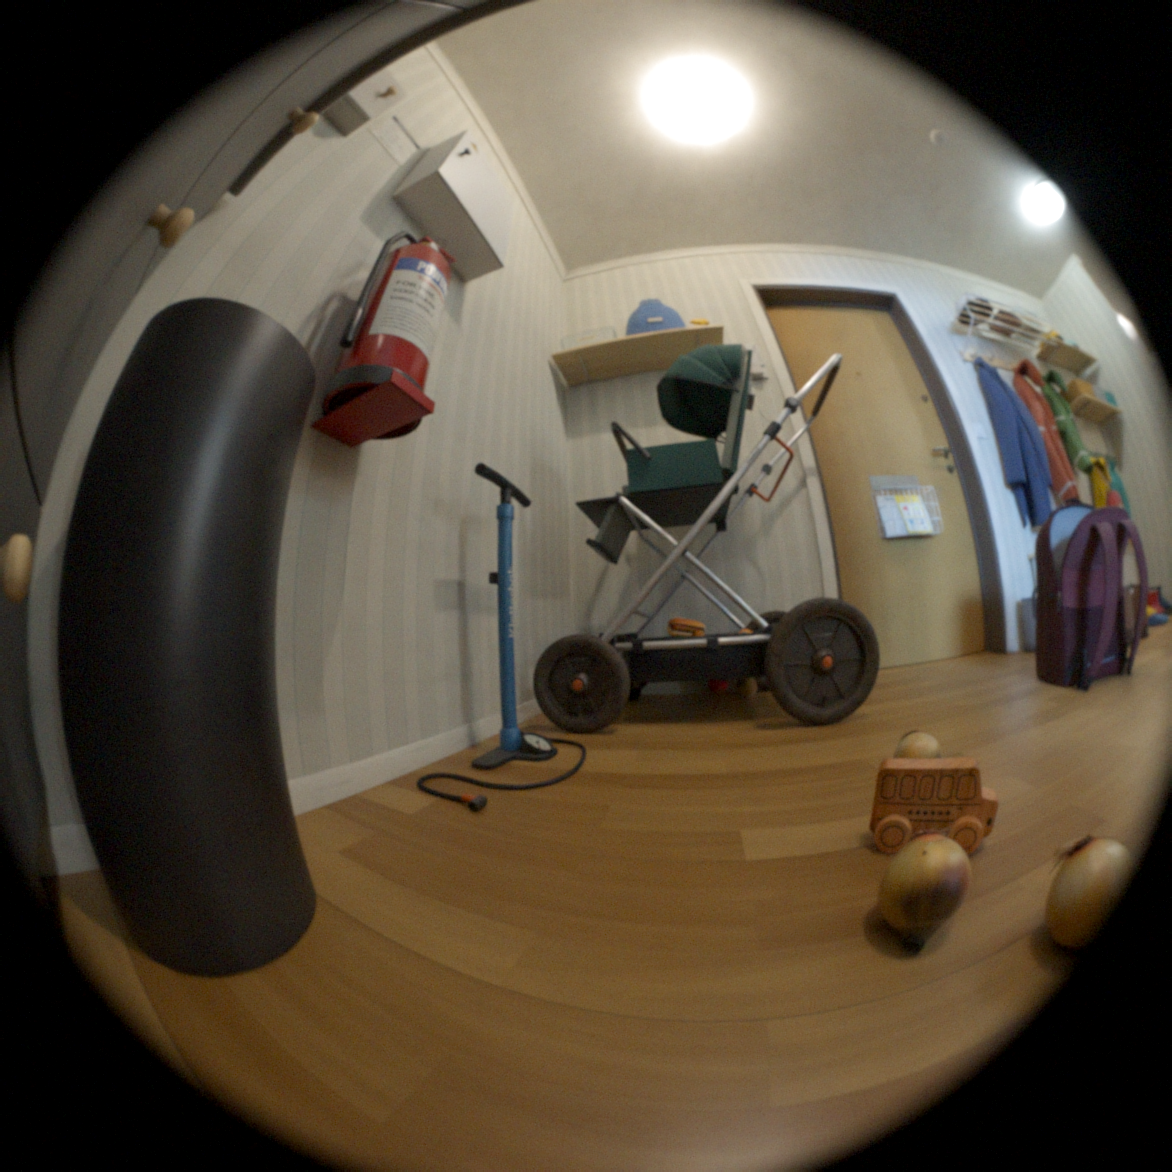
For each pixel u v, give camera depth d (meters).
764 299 1.499
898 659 1.208
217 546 0.156
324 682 0.440
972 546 1.100
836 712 0.680
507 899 0.254
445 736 0.684
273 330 0.171
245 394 0.162
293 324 0.352
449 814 0.424
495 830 0.389
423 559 0.684
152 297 0.131
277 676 0.367
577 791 0.516
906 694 0.778
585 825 0.404
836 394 1.392
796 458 1.324
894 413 1.281
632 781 0.545
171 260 0.129
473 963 0.169
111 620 0.091
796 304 1.465
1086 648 0.287
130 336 0.127
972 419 1.005
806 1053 0.060
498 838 0.369
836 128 0.463
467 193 0.540
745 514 1.376
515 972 0.164
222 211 0.155
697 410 1.309
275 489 0.213
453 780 0.551
